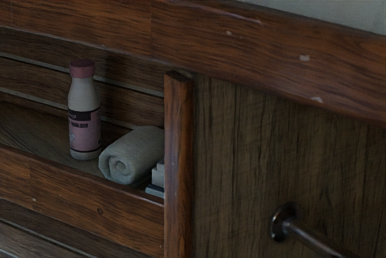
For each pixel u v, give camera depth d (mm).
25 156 1133
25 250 1510
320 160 786
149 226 1034
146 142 1143
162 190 1088
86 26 704
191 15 631
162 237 1027
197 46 637
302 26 571
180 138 683
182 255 731
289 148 757
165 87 681
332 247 732
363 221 857
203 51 635
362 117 559
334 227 834
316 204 806
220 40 620
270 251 796
